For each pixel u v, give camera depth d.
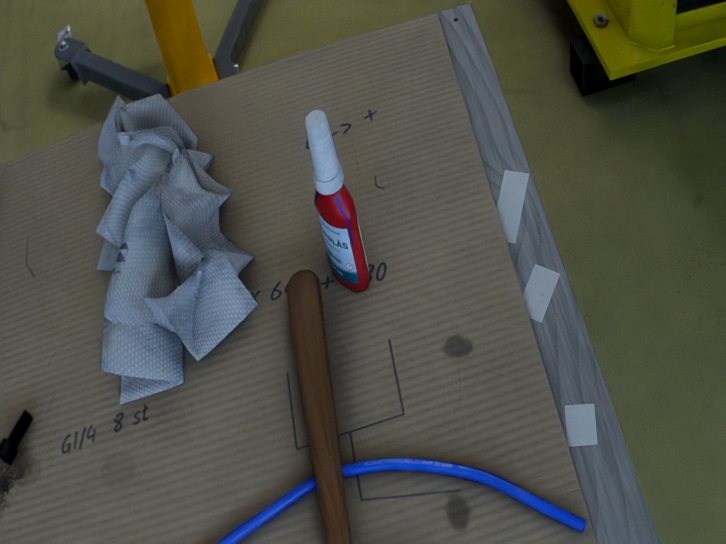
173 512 0.602
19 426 0.627
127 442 0.634
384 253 0.724
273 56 1.997
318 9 2.086
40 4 2.225
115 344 0.637
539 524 0.593
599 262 1.633
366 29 2.031
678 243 1.651
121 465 0.623
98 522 0.597
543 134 1.817
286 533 0.593
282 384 0.659
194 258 0.652
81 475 0.618
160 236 0.698
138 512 0.602
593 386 0.656
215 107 0.833
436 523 0.596
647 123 1.826
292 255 0.727
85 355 0.679
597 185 1.736
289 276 0.715
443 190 0.759
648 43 1.750
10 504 0.603
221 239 0.727
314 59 0.863
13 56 2.101
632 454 1.420
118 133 0.716
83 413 0.648
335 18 2.061
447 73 0.841
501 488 0.602
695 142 1.793
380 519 0.598
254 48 2.019
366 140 0.796
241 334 0.685
